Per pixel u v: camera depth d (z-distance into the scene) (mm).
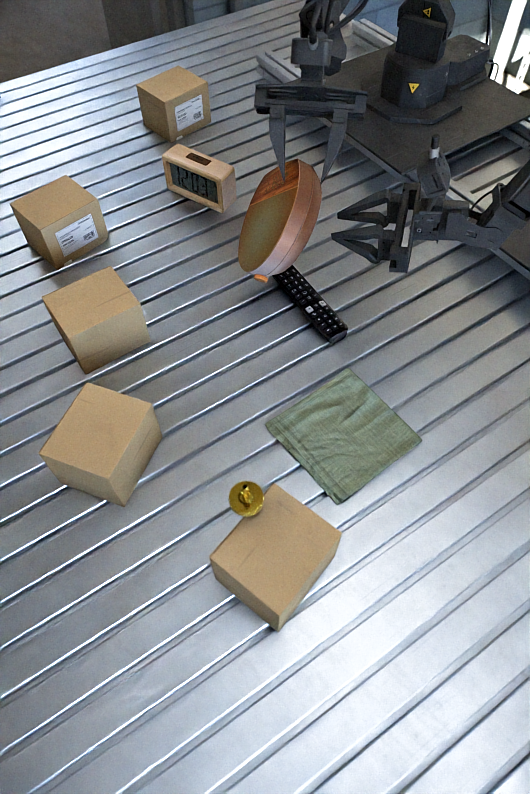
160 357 834
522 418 768
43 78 1294
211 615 640
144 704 580
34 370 823
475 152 1114
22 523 691
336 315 853
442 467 728
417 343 843
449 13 991
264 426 765
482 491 708
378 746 557
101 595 642
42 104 1240
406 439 742
